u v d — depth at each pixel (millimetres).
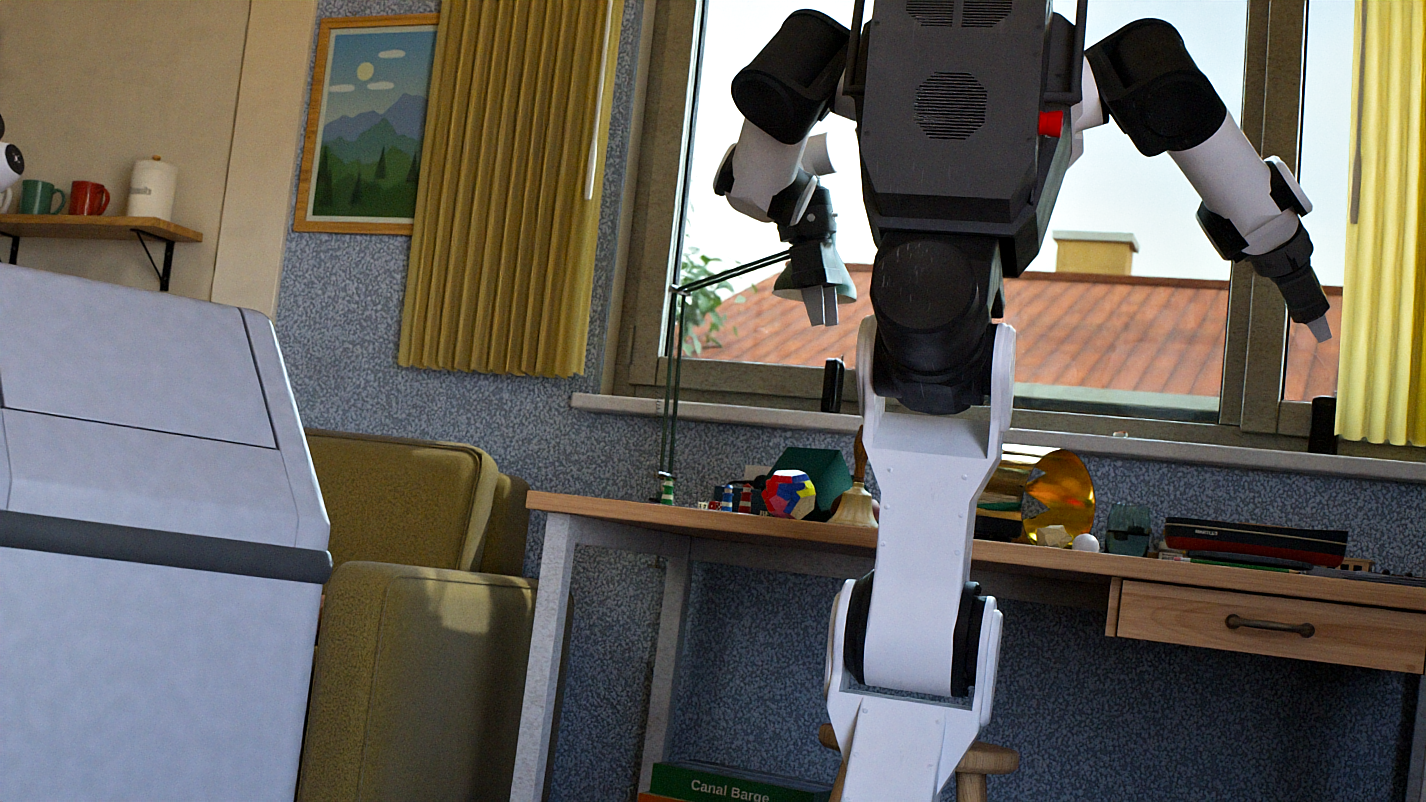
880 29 2053
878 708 2133
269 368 1702
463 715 3167
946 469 2090
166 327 1679
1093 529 3094
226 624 1553
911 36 2035
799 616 3369
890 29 2048
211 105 4278
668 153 3686
